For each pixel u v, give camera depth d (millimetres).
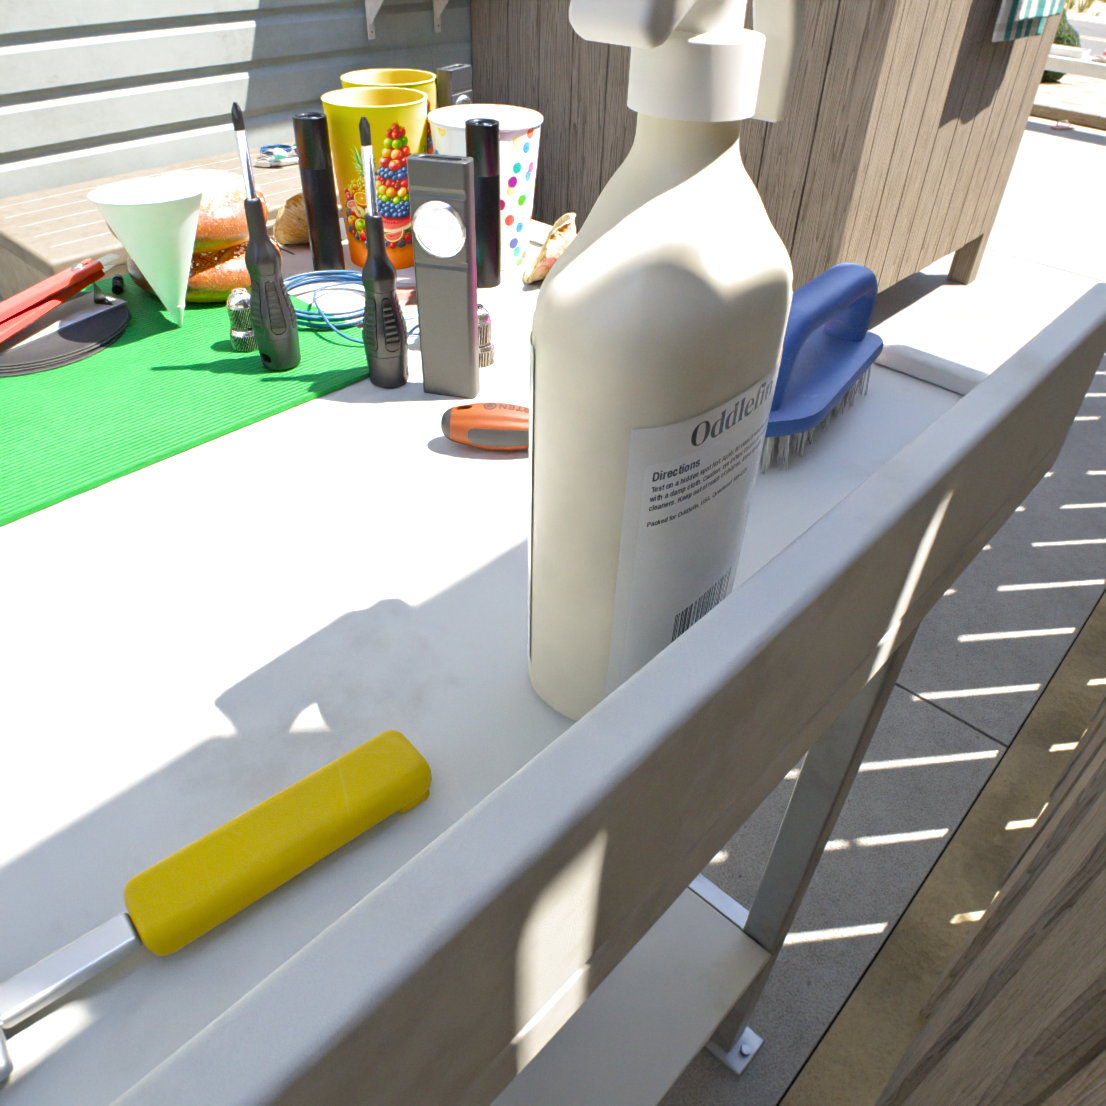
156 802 288
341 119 611
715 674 221
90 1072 220
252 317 511
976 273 3269
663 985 847
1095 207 4219
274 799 268
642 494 247
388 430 487
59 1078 219
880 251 2460
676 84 203
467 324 487
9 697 322
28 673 332
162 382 519
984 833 1333
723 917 907
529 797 190
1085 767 1030
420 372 545
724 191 219
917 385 551
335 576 384
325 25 2440
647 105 210
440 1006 178
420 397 519
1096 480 2166
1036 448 442
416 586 381
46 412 487
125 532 406
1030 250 3621
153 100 2194
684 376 228
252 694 328
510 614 368
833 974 1151
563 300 225
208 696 326
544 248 681
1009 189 4414
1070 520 2020
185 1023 232
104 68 2073
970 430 326
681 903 918
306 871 270
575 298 223
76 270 567
